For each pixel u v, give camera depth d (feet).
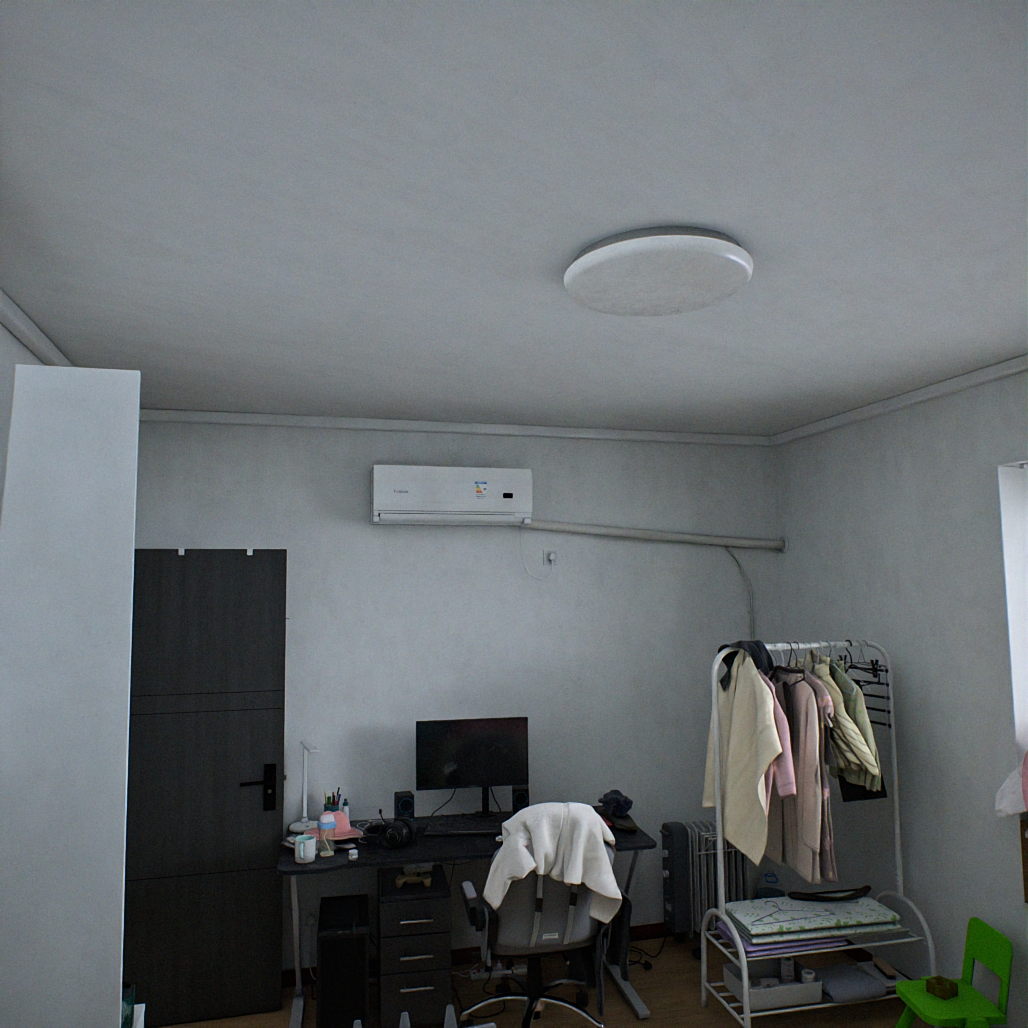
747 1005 10.363
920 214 6.160
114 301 7.833
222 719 11.737
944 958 11.216
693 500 14.897
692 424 14.127
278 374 10.568
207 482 12.707
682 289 6.906
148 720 11.479
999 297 7.966
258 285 7.474
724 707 11.627
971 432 10.937
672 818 14.193
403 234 6.436
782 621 15.095
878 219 6.242
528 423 13.898
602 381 11.113
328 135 5.013
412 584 13.396
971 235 6.537
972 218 6.231
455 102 4.687
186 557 11.822
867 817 12.783
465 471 13.146
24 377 6.259
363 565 13.217
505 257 6.908
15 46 4.139
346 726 12.902
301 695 12.768
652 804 14.121
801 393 11.916
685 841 13.359
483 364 10.207
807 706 11.003
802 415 13.464
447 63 4.335
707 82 4.520
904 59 4.325
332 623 13.000
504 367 10.357
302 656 12.829
